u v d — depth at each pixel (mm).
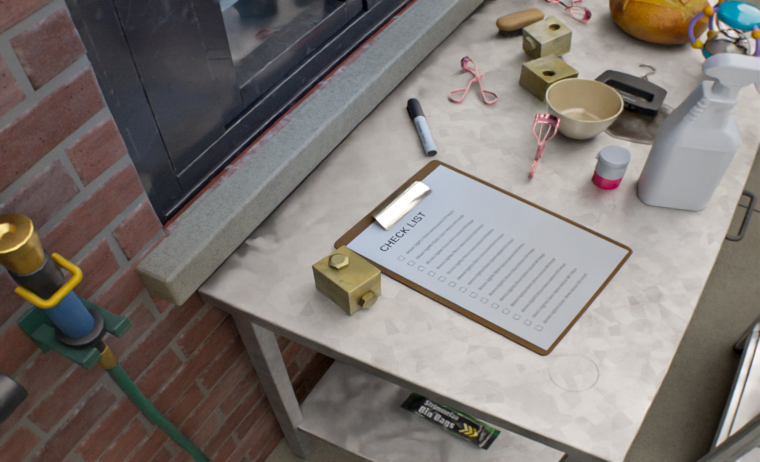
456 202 1061
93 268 801
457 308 946
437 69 1268
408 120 1183
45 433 854
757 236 2043
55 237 724
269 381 1241
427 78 1252
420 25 1180
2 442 785
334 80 1090
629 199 1064
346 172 1111
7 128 604
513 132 1161
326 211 1062
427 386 878
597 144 1140
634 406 849
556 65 1194
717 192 1070
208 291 975
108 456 1010
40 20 580
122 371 835
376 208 1059
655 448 1638
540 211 1047
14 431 797
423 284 970
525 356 900
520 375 883
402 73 1171
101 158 731
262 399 1453
